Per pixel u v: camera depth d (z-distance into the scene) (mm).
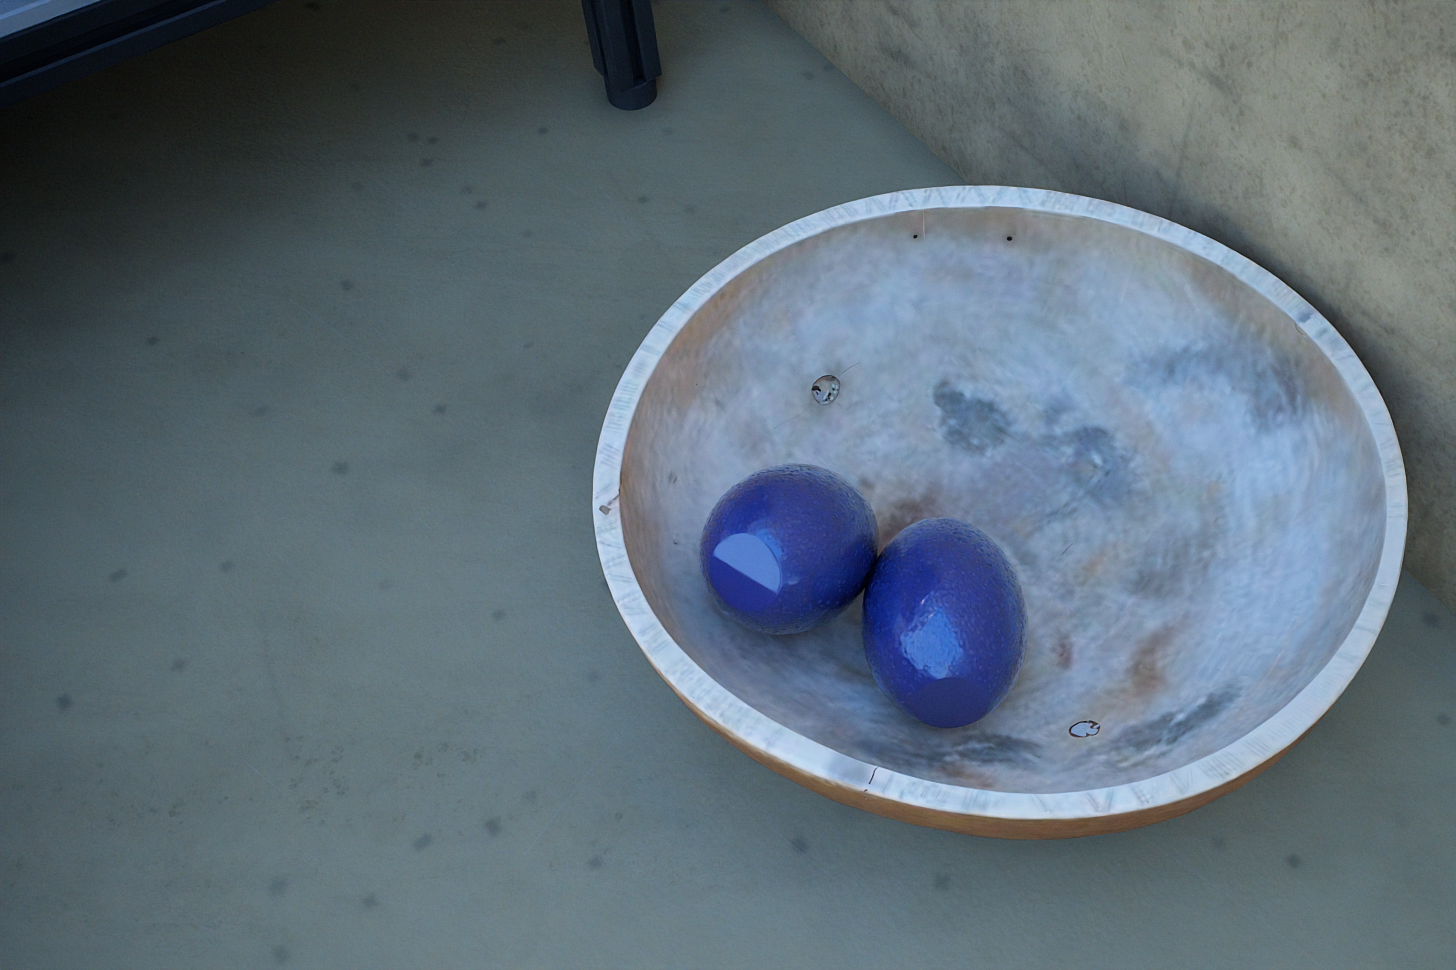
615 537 741
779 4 1161
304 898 789
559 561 902
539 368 981
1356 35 714
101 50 851
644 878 795
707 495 849
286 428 955
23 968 769
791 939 778
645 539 793
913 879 795
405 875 796
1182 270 862
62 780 825
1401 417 831
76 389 971
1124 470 898
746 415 876
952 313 913
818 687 812
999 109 992
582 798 820
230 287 1019
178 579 894
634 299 1014
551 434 953
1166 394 897
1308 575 816
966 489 902
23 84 839
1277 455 856
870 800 680
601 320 1004
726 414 867
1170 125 859
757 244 846
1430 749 837
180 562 901
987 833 693
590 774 827
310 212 1057
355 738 839
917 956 773
